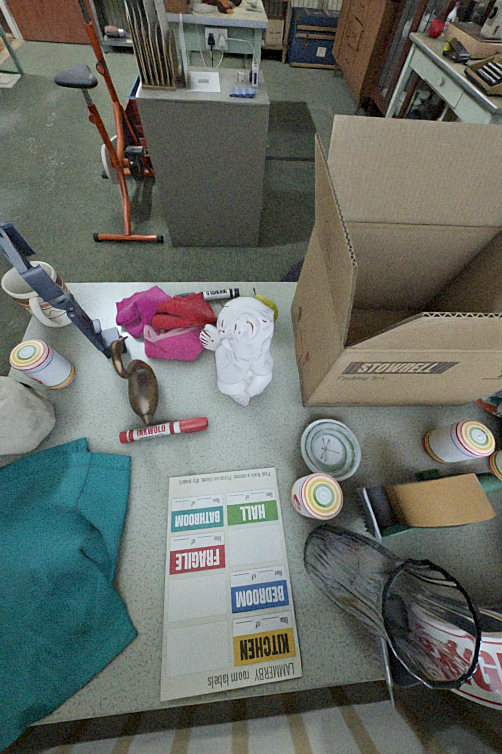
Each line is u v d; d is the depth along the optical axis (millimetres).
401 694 321
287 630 314
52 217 1797
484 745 251
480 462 425
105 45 3439
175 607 319
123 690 287
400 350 283
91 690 286
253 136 1229
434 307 532
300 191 2116
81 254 1650
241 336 289
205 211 1532
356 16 2644
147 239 1705
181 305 467
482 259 428
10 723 266
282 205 2013
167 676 291
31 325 497
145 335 463
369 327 535
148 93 1107
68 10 3161
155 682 291
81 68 1161
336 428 423
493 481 383
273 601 326
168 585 328
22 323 1390
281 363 489
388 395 408
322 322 345
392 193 361
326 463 402
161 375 464
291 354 500
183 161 1301
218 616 317
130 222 1689
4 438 334
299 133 2587
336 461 405
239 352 314
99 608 311
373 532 320
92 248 1680
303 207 2017
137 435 397
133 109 2170
